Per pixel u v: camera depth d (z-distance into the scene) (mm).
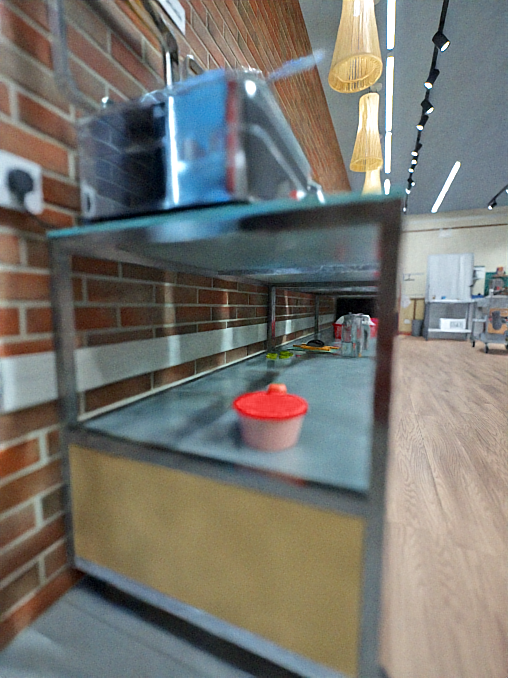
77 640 650
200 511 561
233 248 762
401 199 388
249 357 1653
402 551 894
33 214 638
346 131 3898
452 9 2290
